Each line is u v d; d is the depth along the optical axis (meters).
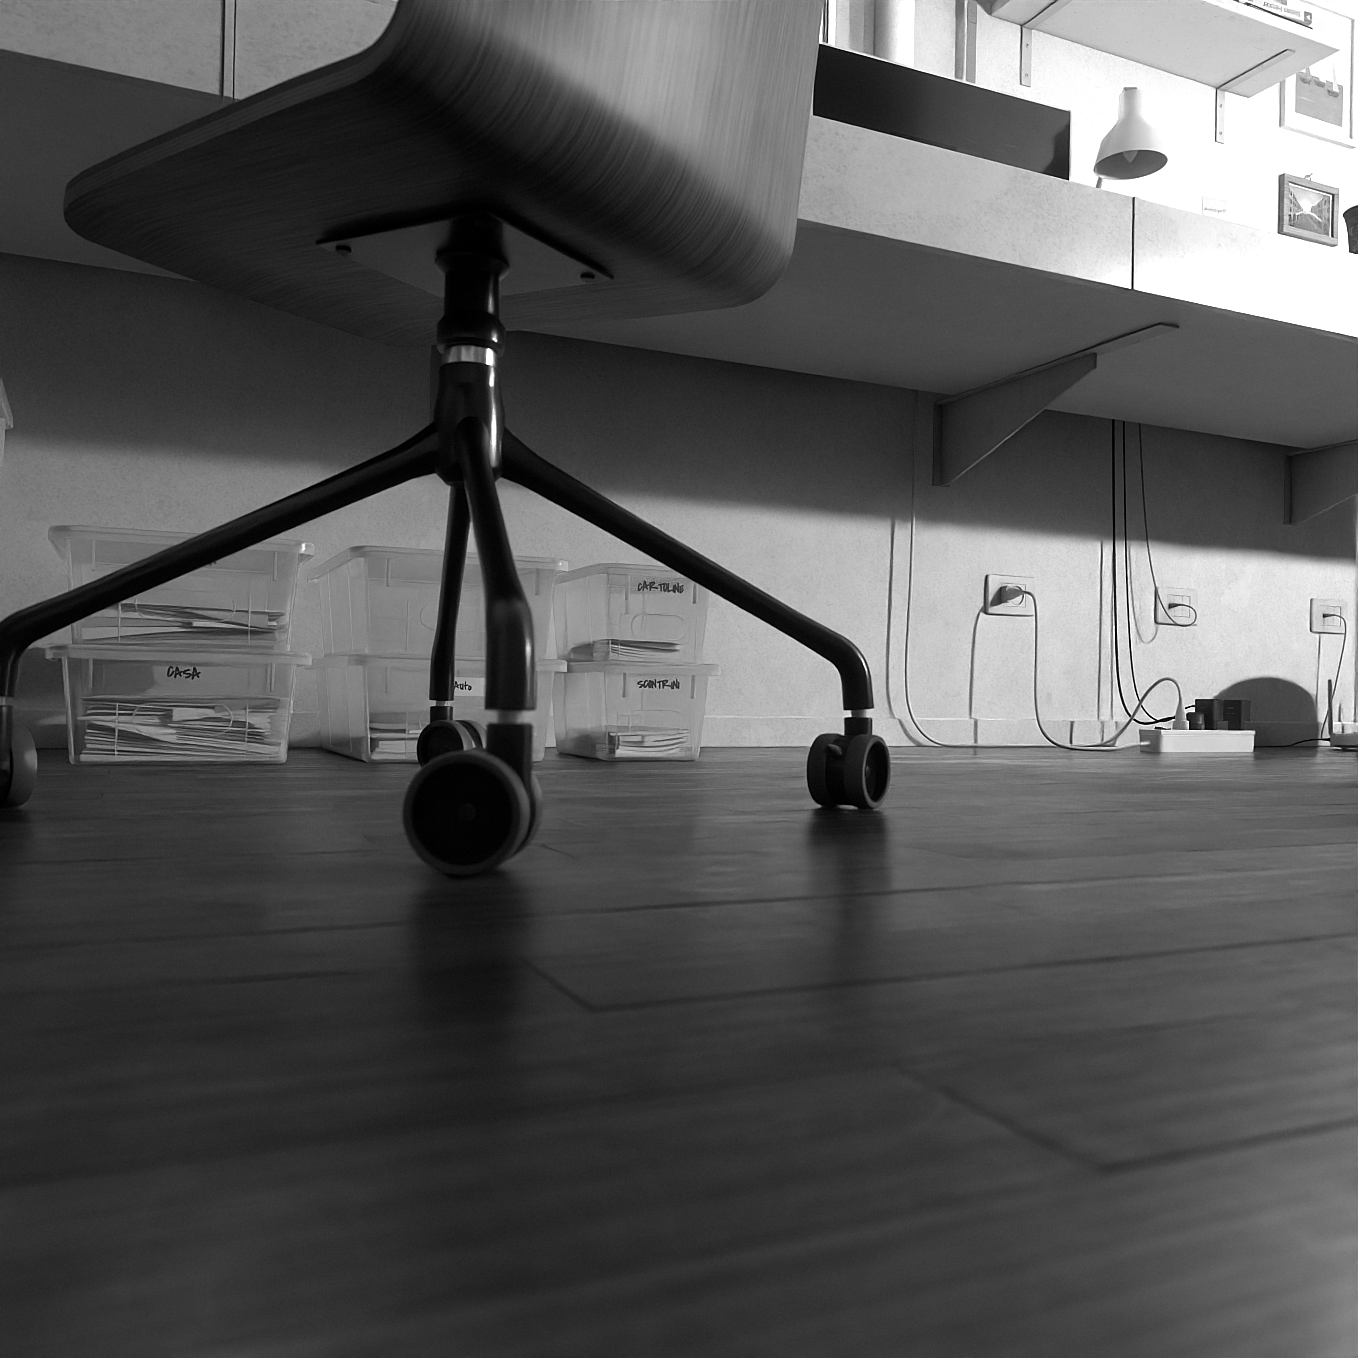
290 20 1.120
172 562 0.839
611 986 0.358
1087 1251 0.190
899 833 0.783
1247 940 0.445
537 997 0.344
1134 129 2.049
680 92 0.801
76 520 1.660
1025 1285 0.179
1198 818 0.924
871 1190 0.213
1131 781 1.352
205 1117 0.243
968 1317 0.169
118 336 1.682
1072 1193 0.213
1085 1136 0.241
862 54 1.975
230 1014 0.320
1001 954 0.413
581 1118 0.246
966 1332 0.165
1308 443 2.565
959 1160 0.227
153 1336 0.161
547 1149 0.229
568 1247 0.189
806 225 1.371
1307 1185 0.218
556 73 0.709
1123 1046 0.305
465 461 0.812
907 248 1.435
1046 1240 0.194
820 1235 0.194
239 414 1.749
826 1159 0.227
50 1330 0.162
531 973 0.373
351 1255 0.185
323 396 1.799
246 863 0.597
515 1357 0.157
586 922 0.458
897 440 2.235
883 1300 0.174
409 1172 0.217
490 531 0.681
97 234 0.899
